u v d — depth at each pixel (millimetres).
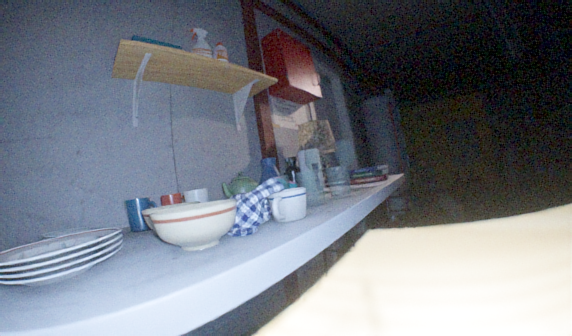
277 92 1340
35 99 375
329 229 353
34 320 57
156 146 782
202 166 941
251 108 1228
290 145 1469
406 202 3035
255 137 1224
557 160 2301
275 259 247
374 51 3214
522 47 728
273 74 1323
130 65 606
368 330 51
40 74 375
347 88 2640
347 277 90
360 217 472
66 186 487
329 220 358
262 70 1274
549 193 1185
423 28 2345
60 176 471
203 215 258
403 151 2230
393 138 2222
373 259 102
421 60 3451
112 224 608
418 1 1750
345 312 63
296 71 1333
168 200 655
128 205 497
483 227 89
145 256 264
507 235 66
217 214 273
